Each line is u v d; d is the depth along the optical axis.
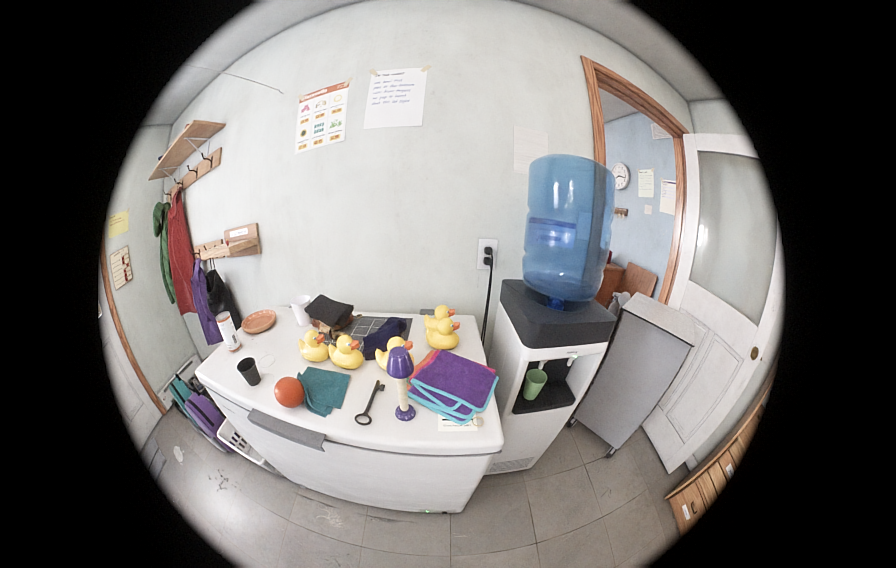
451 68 0.514
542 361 0.588
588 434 0.996
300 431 0.317
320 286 0.848
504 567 0.327
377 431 0.345
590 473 0.728
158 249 0.603
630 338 0.762
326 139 0.618
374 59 0.480
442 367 0.496
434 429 0.361
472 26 0.400
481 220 0.752
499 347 0.753
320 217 0.739
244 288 0.852
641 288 1.328
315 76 0.482
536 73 0.498
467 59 0.492
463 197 0.722
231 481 0.436
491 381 0.474
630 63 0.330
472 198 0.723
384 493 0.499
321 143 0.622
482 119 0.606
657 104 0.406
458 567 0.357
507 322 0.676
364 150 0.648
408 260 0.809
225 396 0.333
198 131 0.344
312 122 0.580
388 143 0.642
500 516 0.618
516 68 0.497
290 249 0.783
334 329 0.641
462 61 0.497
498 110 0.587
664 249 1.061
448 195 0.719
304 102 0.534
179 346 0.862
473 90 0.556
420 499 0.515
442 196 0.721
